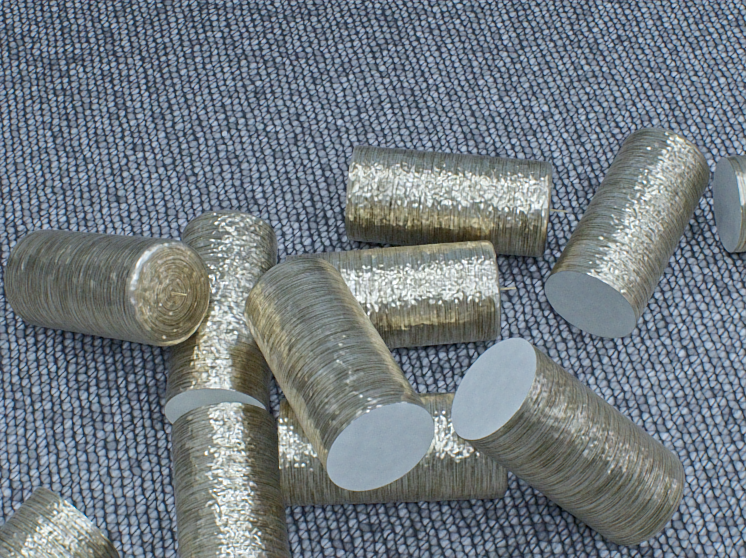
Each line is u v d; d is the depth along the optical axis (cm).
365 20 115.1
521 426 78.8
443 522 89.8
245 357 90.1
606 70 111.1
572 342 97.0
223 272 93.0
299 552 89.0
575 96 109.7
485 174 96.7
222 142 108.3
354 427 78.0
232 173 106.5
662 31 113.3
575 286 93.7
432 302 92.2
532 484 82.9
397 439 80.2
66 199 105.7
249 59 113.1
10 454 93.6
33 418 95.1
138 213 104.7
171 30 115.3
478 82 110.8
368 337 82.9
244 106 110.2
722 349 96.3
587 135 107.4
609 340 97.0
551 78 110.8
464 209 96.4
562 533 89.1
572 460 80.7
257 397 89.4
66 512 83.5
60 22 116.3
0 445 94.0
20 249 95.1
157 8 116.8
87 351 98.0
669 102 109.0
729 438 92.4
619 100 109.3
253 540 82.5
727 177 98.0
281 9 116.1
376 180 97.0
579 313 96.0
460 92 110.3
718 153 106.0
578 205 103.7
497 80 110.9
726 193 98.6
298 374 81.9
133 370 97.0
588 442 80.8
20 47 114.9
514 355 81.6
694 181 97.6
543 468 80.8
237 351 90.0
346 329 82.7
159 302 87.6
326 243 102.5
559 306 96.7
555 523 89.5
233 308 91.6
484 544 88.8
